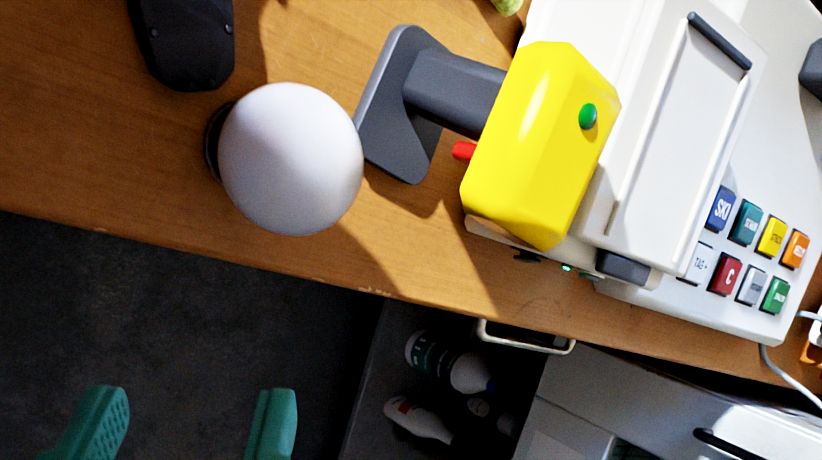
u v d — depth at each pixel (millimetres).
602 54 501
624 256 554
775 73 691
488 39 548
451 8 520
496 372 1885
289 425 250
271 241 504
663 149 529
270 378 1670
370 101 496
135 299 1418
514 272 658
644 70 487
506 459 1930
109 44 402
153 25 394
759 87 684
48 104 395
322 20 467
